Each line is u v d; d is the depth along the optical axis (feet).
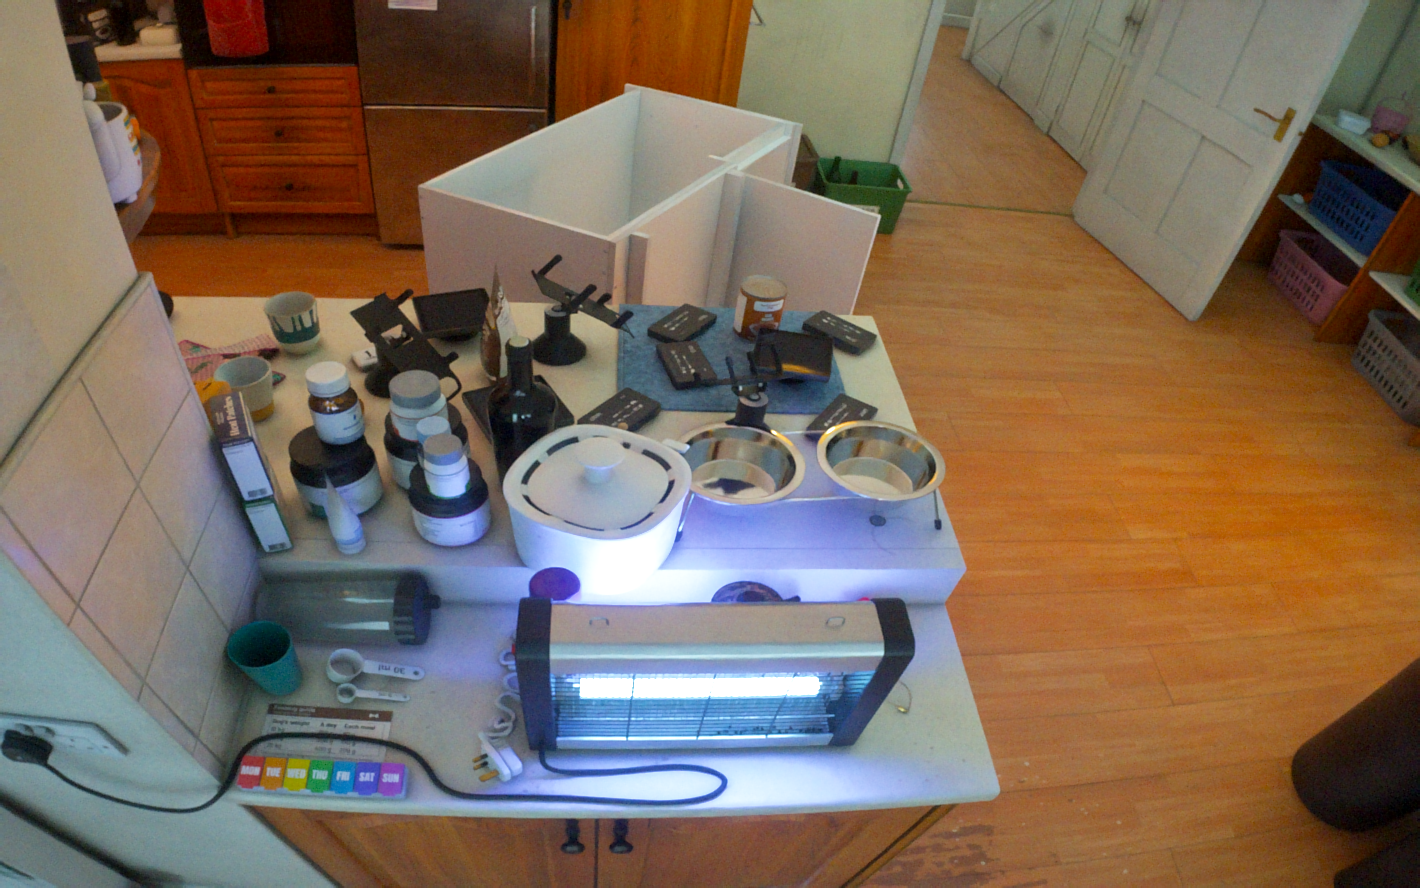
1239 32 9.510
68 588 2.026
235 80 8.971
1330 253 12.574
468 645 3.570
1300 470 9.032
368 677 3.388
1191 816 5.703
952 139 15.679
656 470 3.476
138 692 2.366
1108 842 5.528
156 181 2.656
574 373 4.579
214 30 8.122
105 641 2.199
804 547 3.788
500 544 3.634
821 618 2.834
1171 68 10.820
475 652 3.547
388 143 9.534
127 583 2.347
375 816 3.350
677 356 4.655
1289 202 11.917
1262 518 8.349
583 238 6.262
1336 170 11.450
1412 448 9.609
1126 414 9.503
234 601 3.171
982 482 8.397
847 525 3.915
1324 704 6.550
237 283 9.866
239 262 10.229
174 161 9.633
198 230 10.639
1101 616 7.191
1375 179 11.492
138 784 2.945
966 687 3.633
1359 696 6.626
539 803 3.052
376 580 3.574
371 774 2.978
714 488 3.888
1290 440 9.453
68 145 1.948
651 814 3.112
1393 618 7.371
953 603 7.187
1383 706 5.193
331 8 8.449
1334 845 5.491
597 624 2.732
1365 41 10.975
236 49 8.344
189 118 9.225
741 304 4.789
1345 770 5.392
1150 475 8.716
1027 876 5.309
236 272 10.049
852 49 11.135
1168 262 11.530
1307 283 12.477
